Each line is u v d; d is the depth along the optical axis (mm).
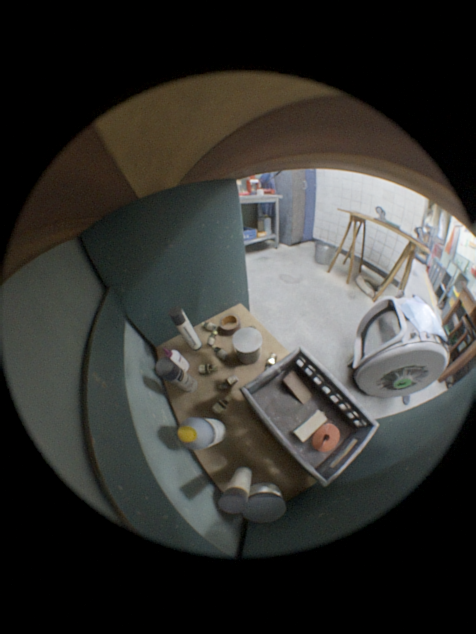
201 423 254
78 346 159
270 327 943
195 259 506
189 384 436
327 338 827
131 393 283
